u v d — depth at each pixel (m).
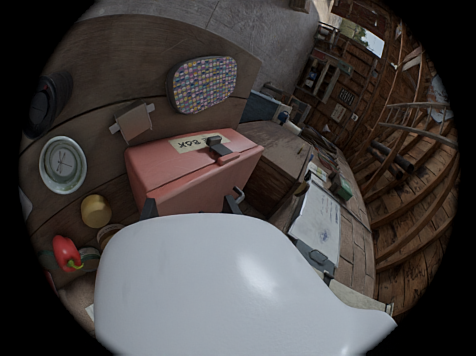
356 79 2.107
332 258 0.470
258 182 0.535
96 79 0.063
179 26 0.098
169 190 0.147
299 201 0.735
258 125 0.745
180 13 0.379
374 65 1.329
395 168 0.843
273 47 1.387
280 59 1.748
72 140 0.062
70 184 0.076
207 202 0.262
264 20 0.863
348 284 0.349
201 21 0.545
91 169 0.119
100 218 0.135
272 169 0.475
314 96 2.927
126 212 0.235
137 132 0.153
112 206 0.189
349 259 0.488
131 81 0.113
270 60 1.588
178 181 0.165
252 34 0.978
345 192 0.923
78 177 0.090
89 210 0.110
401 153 1.029
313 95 2.869
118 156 0.163
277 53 1.562
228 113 0.363
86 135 0.090
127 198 0.223
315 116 3.429
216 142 0.259
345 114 2.817
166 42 0.108
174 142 0.233
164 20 0.073
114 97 0.105
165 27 0.085
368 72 1.710
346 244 0.580
